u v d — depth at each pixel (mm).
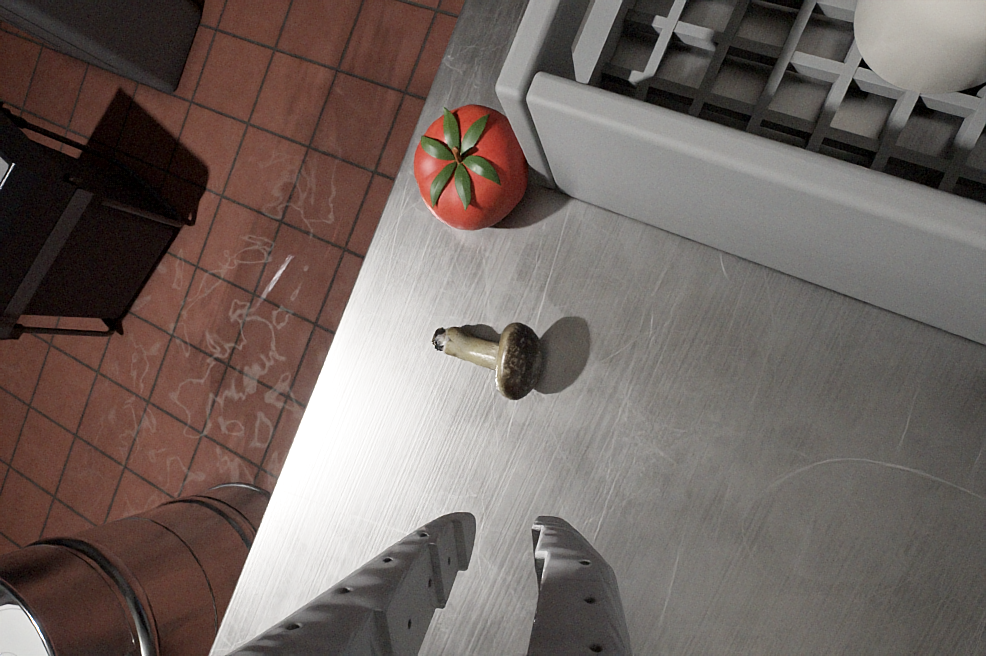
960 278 168
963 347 226
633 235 263
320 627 77
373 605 81
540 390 275
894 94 227
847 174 151
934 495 228
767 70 247
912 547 230
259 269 1354
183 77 1425
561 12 177
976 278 164
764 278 247
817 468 240
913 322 231
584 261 269
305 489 312
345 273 1288
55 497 1535
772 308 246
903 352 232
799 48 244
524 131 206
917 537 230
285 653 72
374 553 299
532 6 176
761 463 247
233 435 1372
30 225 1072
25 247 1094
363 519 301
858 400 236
